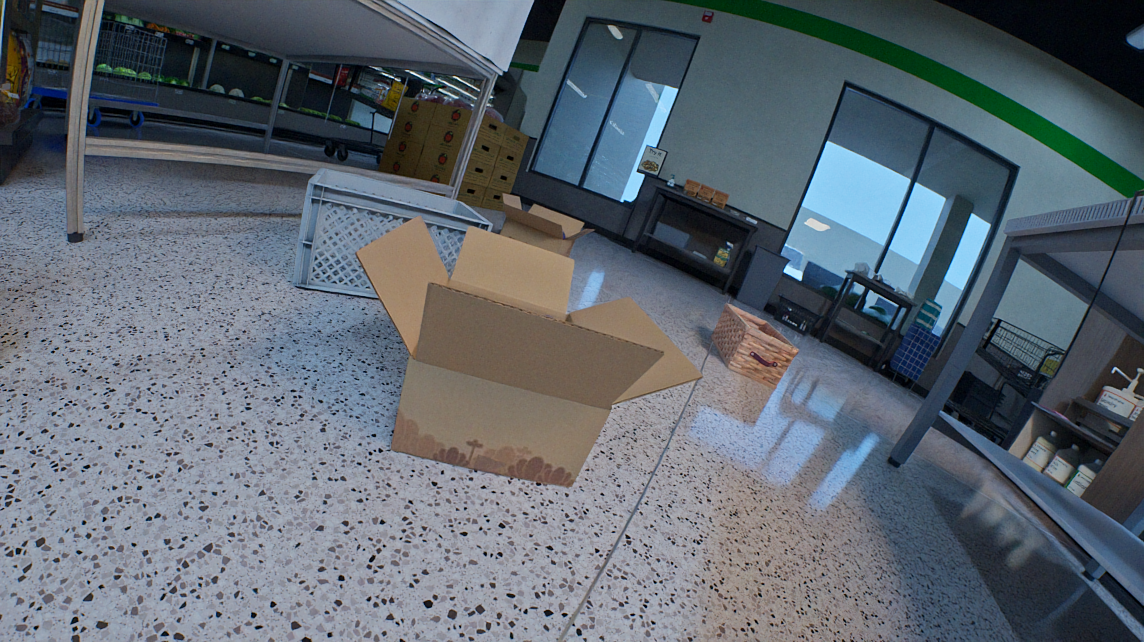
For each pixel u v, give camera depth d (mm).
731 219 3648
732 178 4091
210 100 2734
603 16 4391
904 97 2988
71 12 1421
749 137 3912
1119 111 1677
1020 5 2004
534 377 401
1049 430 1382
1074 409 1245
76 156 422
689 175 4314
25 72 584
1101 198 1985
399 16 899
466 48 1155
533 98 5063
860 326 3658
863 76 3158
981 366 2991
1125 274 445
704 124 4119
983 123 2591
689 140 4236
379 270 385
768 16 3486
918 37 2733
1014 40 2160
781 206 3889
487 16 1139
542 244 1823
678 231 4053
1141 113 1534
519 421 438
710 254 4355
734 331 1382
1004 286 756
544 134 5138
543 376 398
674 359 500
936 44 2650
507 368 391
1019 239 692
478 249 713
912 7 2667
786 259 3605
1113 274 483
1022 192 2500
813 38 3318
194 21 1244
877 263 3522
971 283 2997
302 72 3580
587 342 349
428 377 402
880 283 3240
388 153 3066
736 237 4183
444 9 975
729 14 3688
